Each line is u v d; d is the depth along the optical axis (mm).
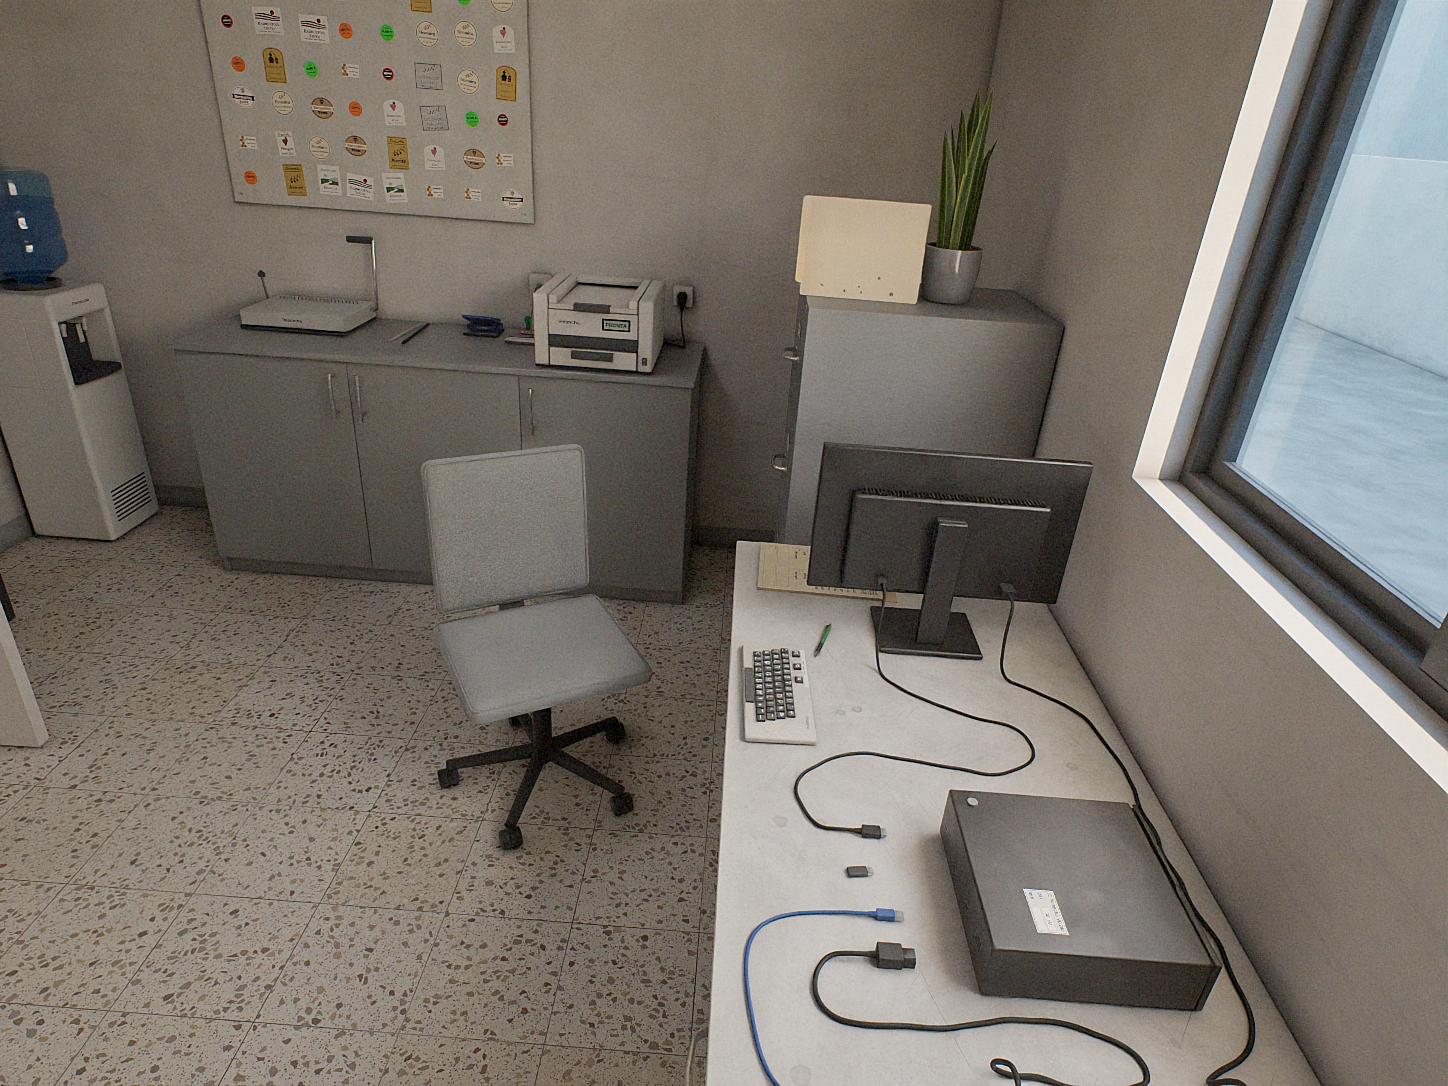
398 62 3036
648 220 3256
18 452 3356
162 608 3135
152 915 2006
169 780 2386
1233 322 1551
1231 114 1442
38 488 3422
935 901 1274
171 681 2769
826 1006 1114
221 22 3001
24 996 1814
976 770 1538
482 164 3173
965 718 1670
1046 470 1746
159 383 3614
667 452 3089
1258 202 1475
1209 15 1538
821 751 1556
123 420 3514
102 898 2038
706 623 3286
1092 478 1890
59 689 2698
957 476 1759
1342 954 1052
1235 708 1306
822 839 1368
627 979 1940
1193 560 1455
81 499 3437
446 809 2358
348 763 2491
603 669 2186
